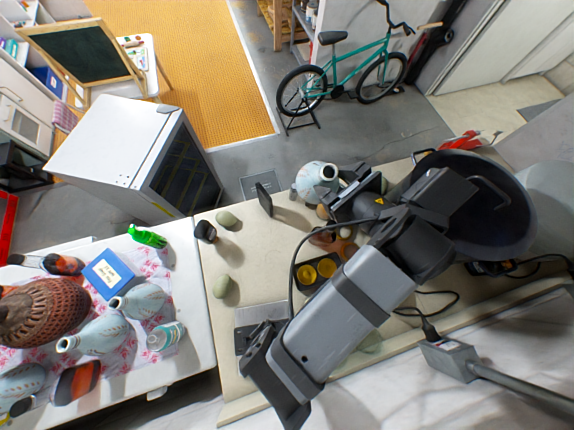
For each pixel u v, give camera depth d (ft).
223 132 6.691
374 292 0.673
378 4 5.337
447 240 0.664
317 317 0.706
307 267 2.347
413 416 1.116
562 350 1.233
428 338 1.500
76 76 4.591
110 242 2.522
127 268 2.177
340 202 1.068
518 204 1.537
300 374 0.657
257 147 6.526
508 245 1.425
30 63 6.617
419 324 2.181
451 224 1.469
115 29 8.575
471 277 2.376
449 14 5.829
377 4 5.330
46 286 1.922
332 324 0.693
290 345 0.700
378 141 6.735
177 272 2.411
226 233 2.499
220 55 8.120
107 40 4.091
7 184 5.742
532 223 1.501
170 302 2.288
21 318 1.725
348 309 0.689
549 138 4.853
